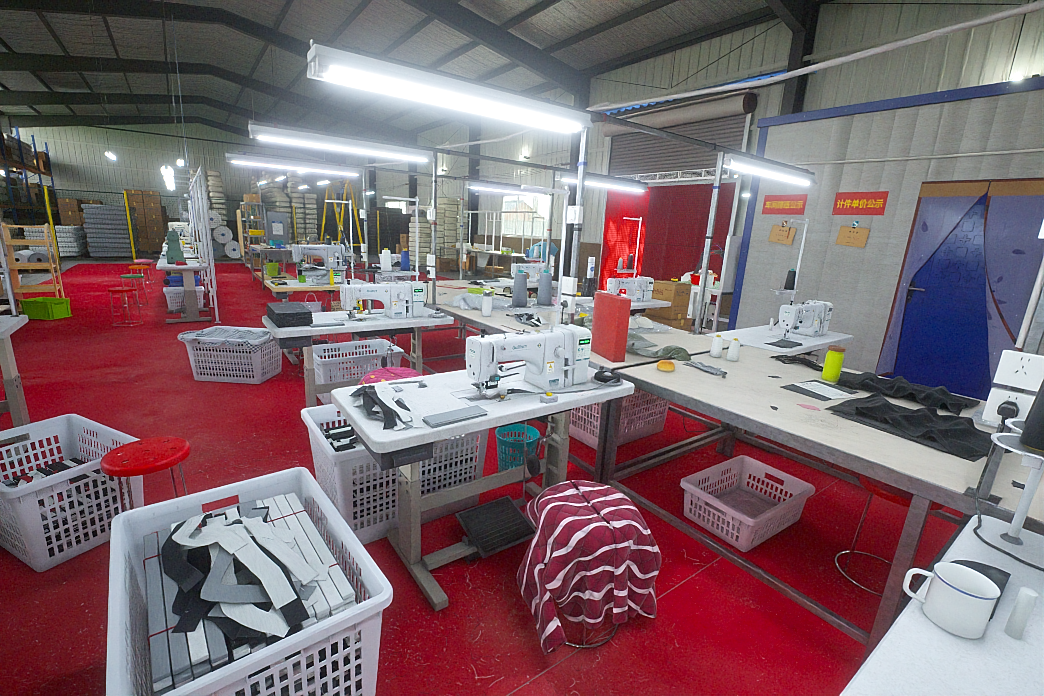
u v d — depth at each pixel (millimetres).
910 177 4547
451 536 2164
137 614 1272
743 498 2606
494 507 2170
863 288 4971
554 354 1937
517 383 2017
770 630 1722
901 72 6703
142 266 8236
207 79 17537
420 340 3557
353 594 1216
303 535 1421
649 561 1583
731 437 3083
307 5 10602
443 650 1574
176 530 1359
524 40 10318
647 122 9968
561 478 2317
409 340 5809
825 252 5233
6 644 1490
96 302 7159
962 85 6192
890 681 704
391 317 3247
